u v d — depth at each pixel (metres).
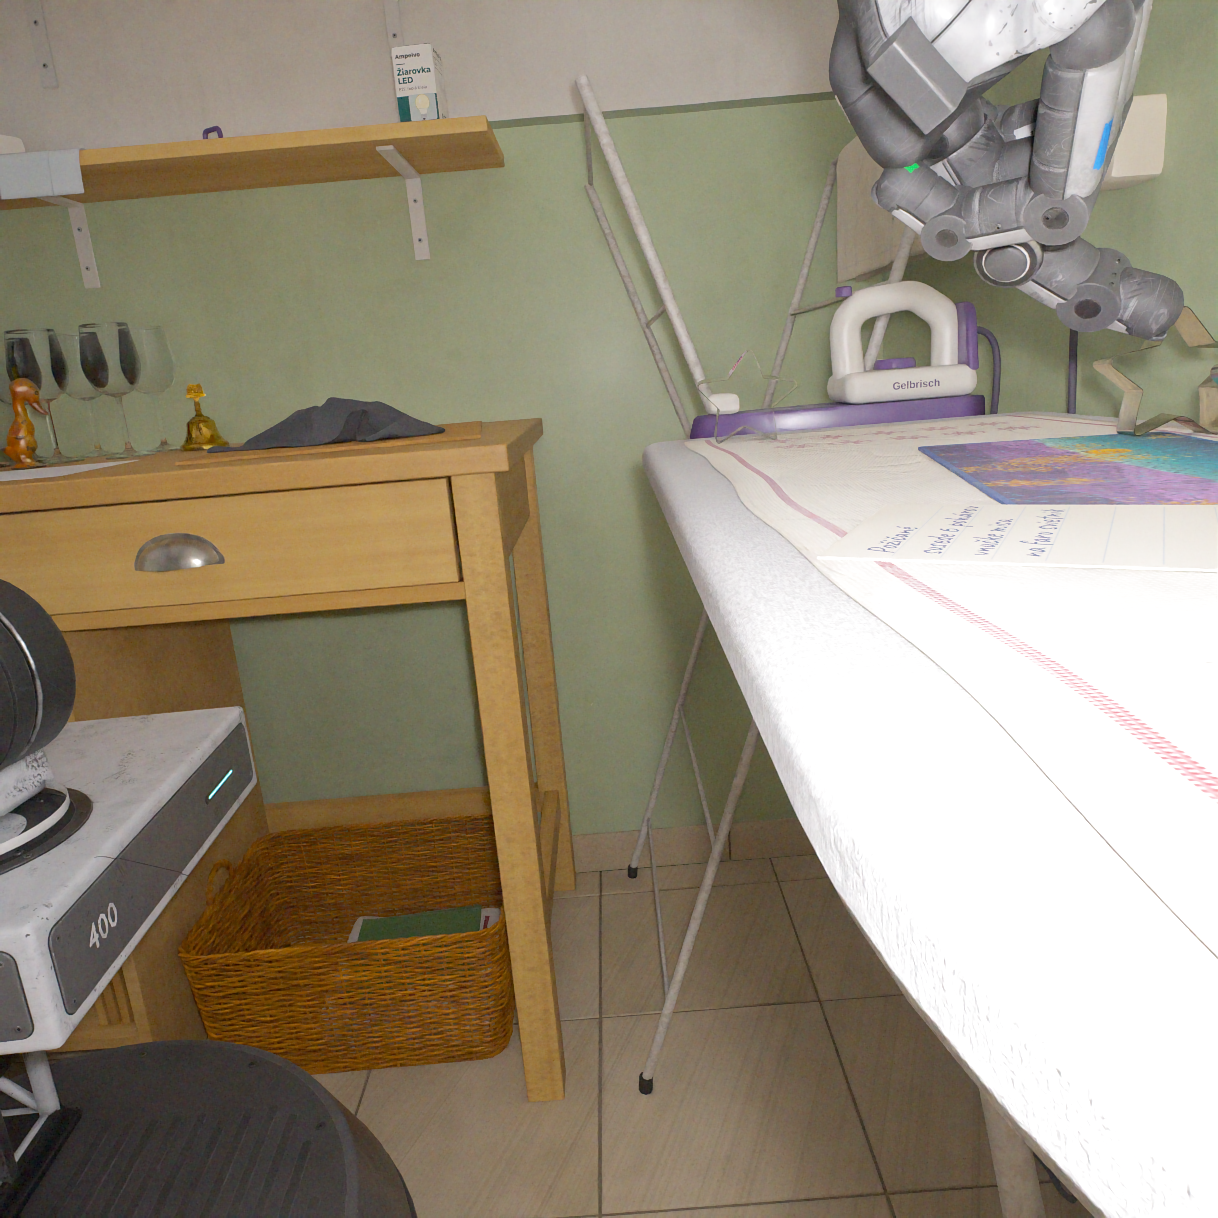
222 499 1.022
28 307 1.517
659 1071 1.265
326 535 1.033
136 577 1.043
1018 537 0.300
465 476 1.020
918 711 0.172
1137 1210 0.089
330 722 1.704
